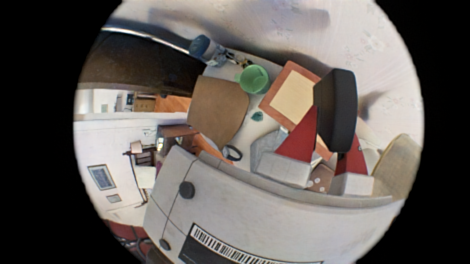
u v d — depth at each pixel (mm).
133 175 888
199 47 301
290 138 52
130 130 753
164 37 571
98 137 307
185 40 584
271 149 367
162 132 1029
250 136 401
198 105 507
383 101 129
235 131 399
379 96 135
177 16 224
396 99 71
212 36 407
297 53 275
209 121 475
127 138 733
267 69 365
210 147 1524
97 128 285
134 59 308
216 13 202
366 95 191
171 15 210
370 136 212
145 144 1014
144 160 1056
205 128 487
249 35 298
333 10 61
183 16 228
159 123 1102
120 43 191
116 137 576
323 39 148
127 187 761
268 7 133
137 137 871
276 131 347
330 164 284
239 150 423
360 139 229
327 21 94
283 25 177
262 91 316
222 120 446
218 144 424
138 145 821
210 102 470
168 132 1117
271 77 360
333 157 280
